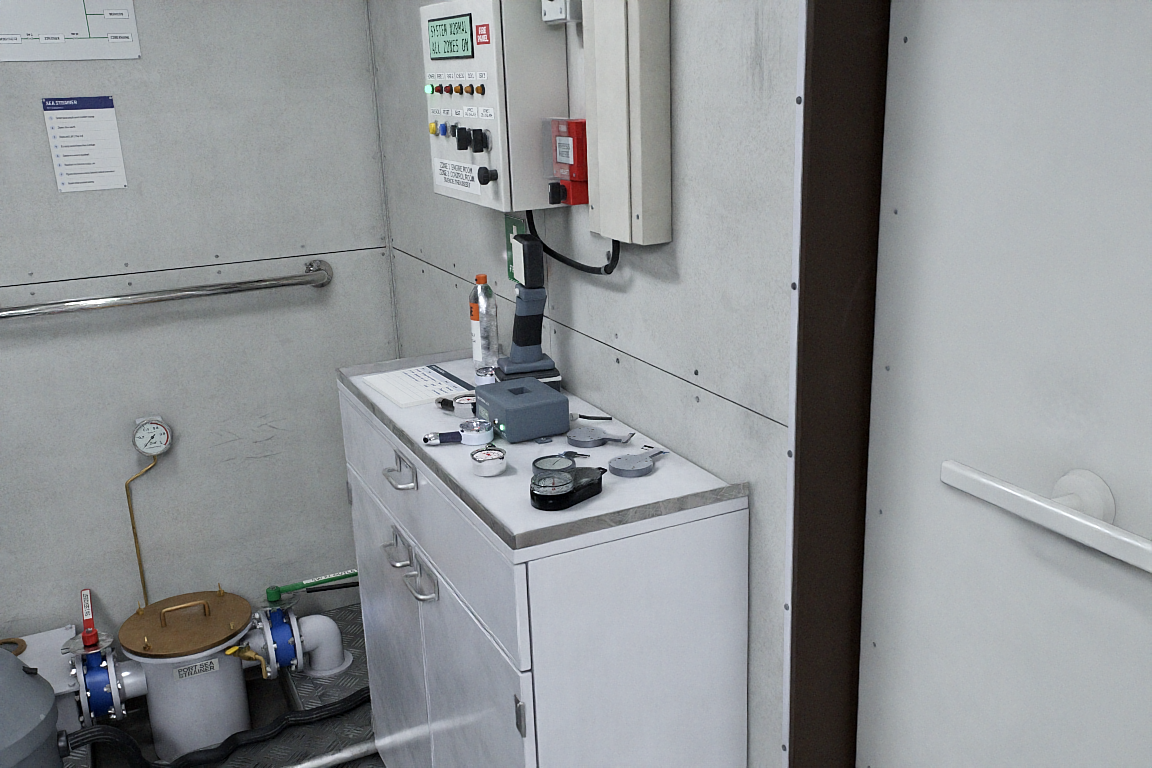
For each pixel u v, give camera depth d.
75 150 2.569
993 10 1.116
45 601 2.802
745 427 1.487
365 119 2.846
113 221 2.646
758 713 1.581
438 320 2.676
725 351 1.502
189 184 2.699
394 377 2.115
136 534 2.831
